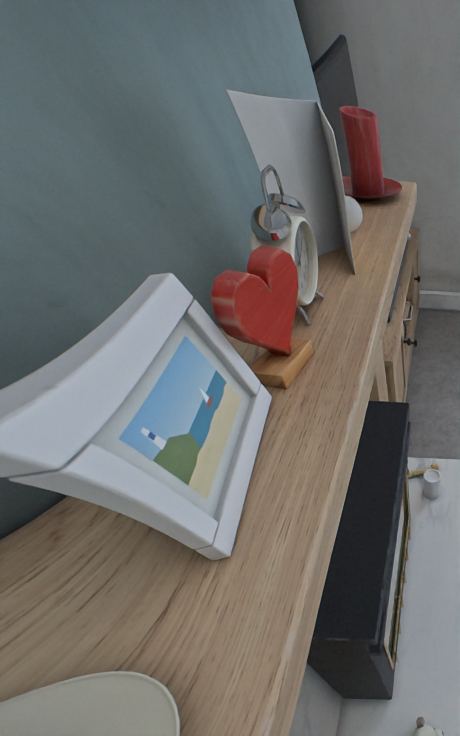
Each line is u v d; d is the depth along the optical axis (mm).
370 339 483
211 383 316
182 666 241
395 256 648
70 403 209
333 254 635
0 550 290
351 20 1754
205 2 552
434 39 1758
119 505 222
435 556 1393
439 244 2309
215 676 238
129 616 259
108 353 232
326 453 358
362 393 431
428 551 1404
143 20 456
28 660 250
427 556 1391
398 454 908
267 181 518
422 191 2097
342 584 700
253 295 342
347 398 409
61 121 357
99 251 349
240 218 529
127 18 440
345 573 714
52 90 361
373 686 939
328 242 630
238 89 569
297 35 792
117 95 402
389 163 2004
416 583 1325
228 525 288
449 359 2253
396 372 1568
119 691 222
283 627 258
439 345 2338
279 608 266
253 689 234
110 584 272
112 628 255
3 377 296
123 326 248
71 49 384
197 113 483
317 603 302
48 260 322
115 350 236
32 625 260
